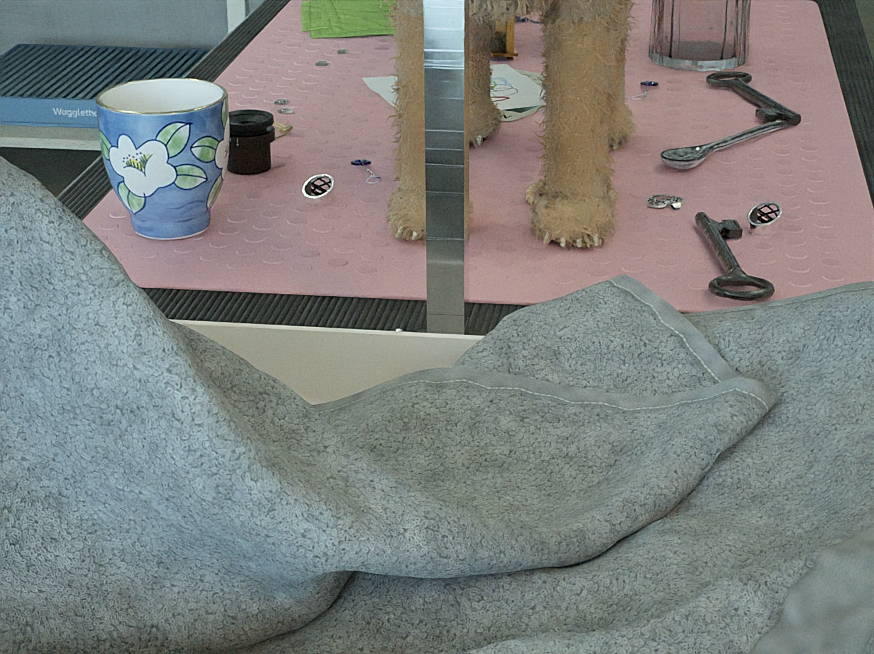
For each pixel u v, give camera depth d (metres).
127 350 0.558
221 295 0.981
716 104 1.316
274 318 0.951
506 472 0.710
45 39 3.602
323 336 0.787
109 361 0.560
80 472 0.582
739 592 0.573
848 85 1.370
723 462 0.695
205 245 1.048
